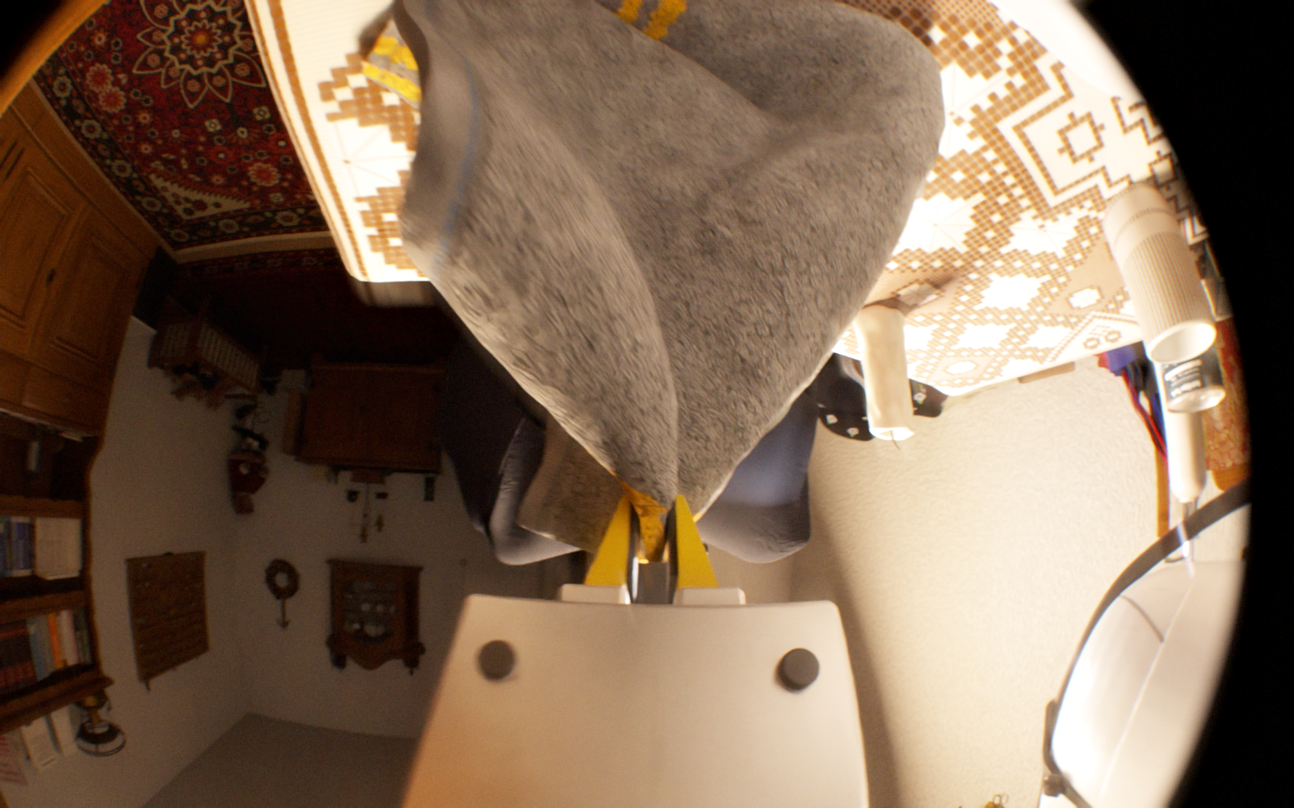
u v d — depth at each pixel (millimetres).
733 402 112
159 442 1550
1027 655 490
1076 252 112
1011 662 531
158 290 1067
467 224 55
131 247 819
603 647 59
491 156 51
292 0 66
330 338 2154
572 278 67
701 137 115
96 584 1025
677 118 113
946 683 711
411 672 2548
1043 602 480
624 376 81
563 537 142
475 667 59
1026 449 569
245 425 2512
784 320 103
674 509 111
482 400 540
